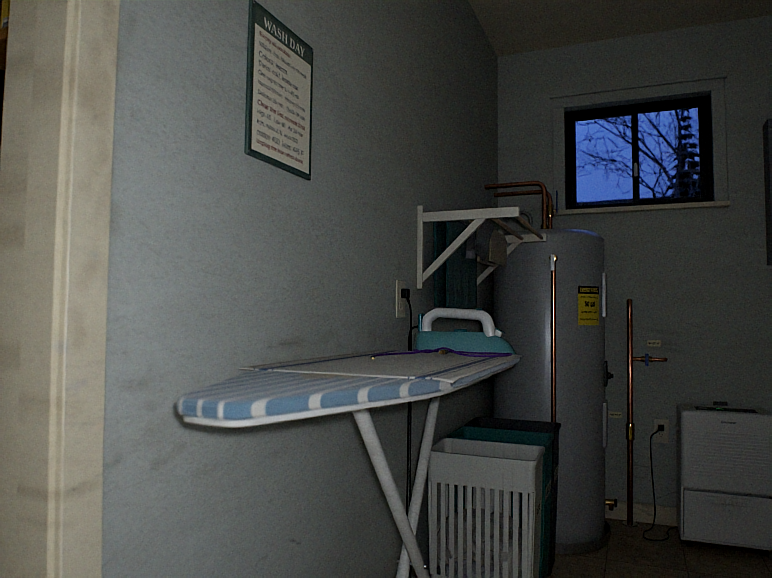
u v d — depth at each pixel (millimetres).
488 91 2962
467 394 2518
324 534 1341
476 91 2727
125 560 810
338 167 1426
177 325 914
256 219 1111
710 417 2420
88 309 745
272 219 1161
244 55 1078
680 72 2808
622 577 2177
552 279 2432
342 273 1440
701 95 2805
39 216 731
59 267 721
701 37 2777
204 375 970
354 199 1507
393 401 839
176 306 912
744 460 2360
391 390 821
